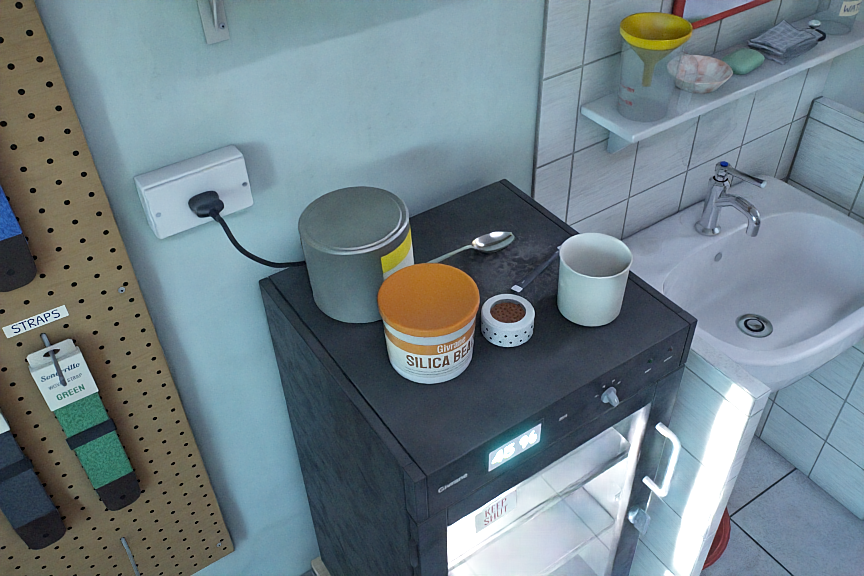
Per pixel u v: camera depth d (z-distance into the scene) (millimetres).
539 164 1245
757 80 1264
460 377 871
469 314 818
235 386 1146
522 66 1119
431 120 1078
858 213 1627
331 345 914
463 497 846
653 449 1075
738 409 1067
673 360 953
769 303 1553
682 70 1278
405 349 834
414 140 1081
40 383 909
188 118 876
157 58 821
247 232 1007
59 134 785
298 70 921
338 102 977
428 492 795
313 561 1470
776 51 1301
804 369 1282
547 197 1302
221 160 897
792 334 1487
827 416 1908
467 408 838
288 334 978
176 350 1047
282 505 1369
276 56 895
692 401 1142
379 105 1015
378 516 949
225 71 871
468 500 853
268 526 1379
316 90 949
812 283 1574
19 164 779
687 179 1516
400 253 902
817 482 2022
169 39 817
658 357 925
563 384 860
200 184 889
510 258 1024
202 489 1195
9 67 727
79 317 912
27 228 819
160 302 991
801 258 1591
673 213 1555
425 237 1063
